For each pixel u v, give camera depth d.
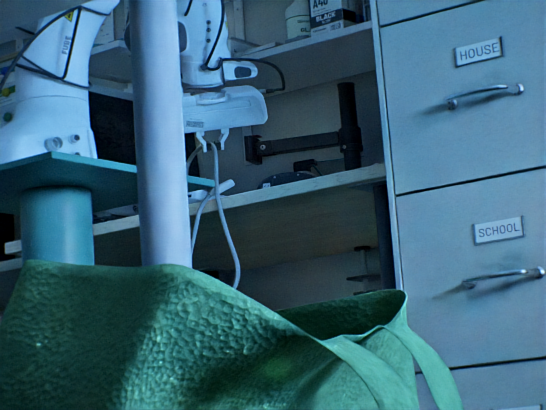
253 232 2.985
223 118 2.800
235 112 2.801
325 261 3.356
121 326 0.900
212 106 2.790
